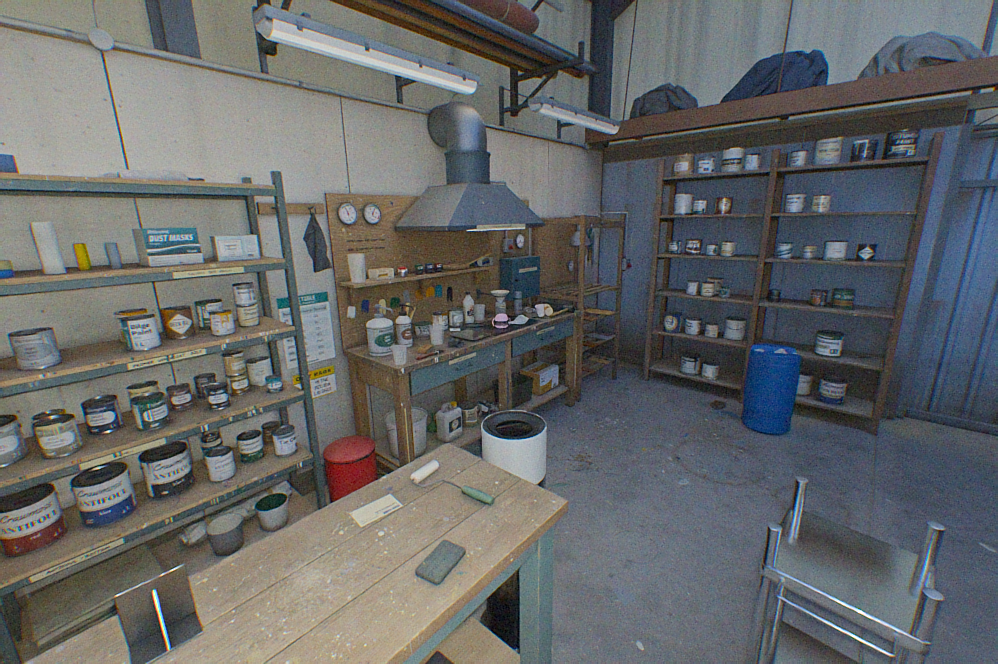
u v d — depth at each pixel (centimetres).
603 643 175.5
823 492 268.0
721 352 437.1
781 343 390.7
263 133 223.6
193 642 83.7
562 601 195.0
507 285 372.5
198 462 221.5
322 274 258.9
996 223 315.6
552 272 434.6
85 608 171.9
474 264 350.6
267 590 95.3
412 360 250.6
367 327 257.6
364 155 267.2
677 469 295.1
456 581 96.9
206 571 100.8
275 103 225.6
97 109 176.8
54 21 179.8
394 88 301.3
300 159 239.3
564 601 195.0
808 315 382.0
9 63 157.9
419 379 252.1
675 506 257.5
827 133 349.0
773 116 337.7
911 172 321.7
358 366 274.0
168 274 169.8
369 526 115.0
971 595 194.4
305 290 252.7
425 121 296.9
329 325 266.7
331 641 83.5
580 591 200.1
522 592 130.2
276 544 108.8
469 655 149.3
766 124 381.8
